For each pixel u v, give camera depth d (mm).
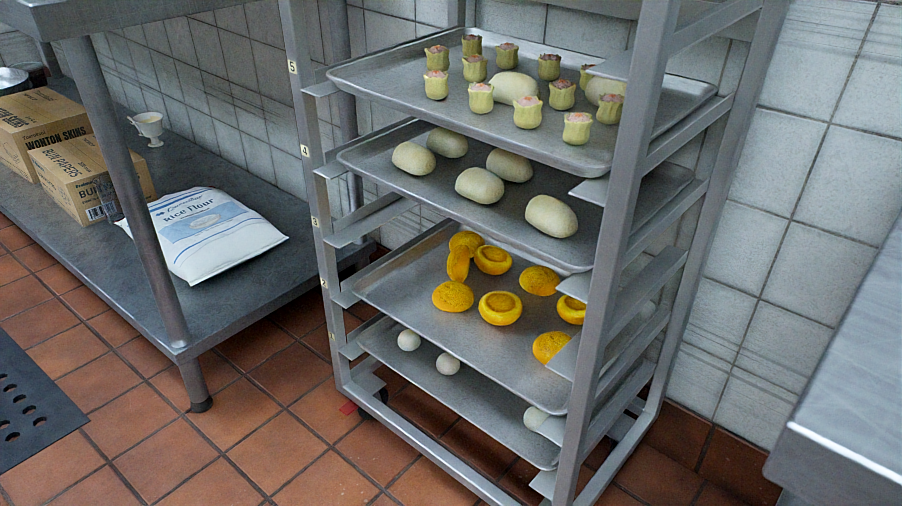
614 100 780
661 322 1052
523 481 1247
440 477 1252
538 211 816
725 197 940
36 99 1915
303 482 1241
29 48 2726
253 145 1878
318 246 1074
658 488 1239
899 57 755
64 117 1809
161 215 1531
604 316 709
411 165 943
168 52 1967
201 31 1780
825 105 826
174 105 2109
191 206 1557
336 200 1711
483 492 1076
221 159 1959
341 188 1668
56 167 1622
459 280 1132
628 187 610
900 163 801
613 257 660
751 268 994
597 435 1020
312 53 1490
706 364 1135
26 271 1802
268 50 1605
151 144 2024
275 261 1514
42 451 1302
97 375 1474
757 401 1099
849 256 890
